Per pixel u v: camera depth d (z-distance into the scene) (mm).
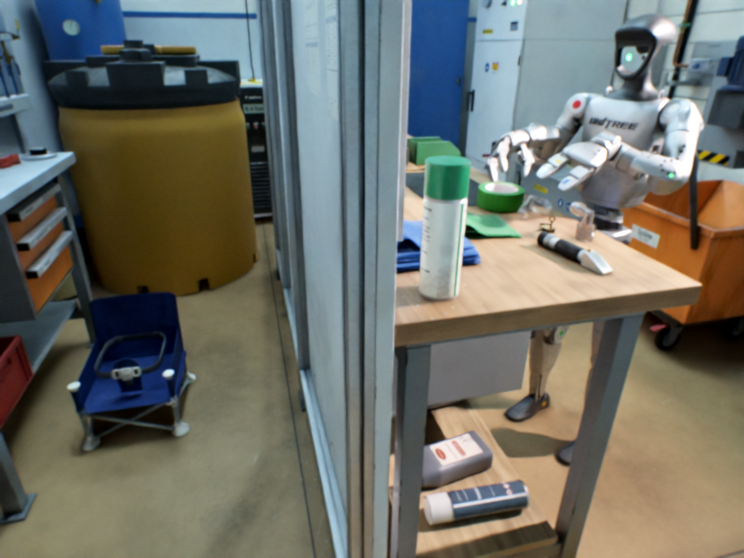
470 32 4072
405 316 714
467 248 882
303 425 1735
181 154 2367
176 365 1759
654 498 1451
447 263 730
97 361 1666
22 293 1582
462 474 1234
